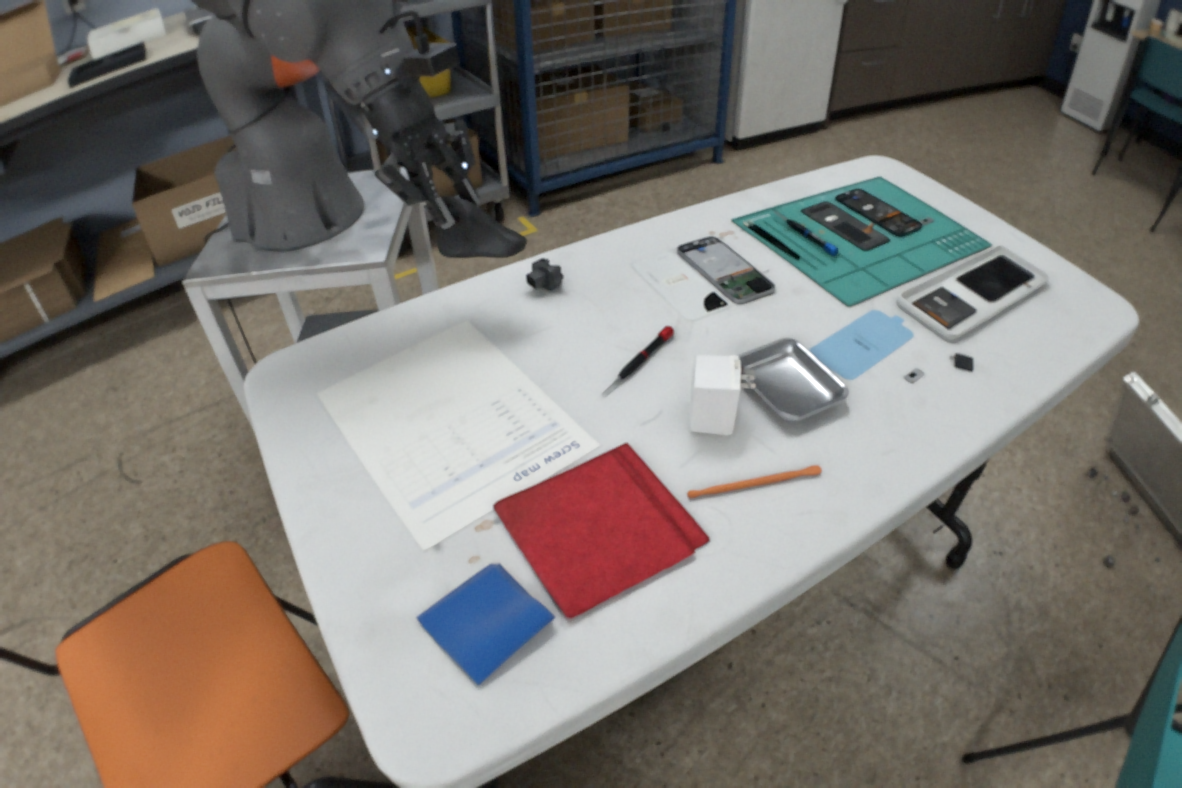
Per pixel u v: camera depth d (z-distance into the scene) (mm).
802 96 2886
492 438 743
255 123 1053
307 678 833
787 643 1342
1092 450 1693
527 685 549
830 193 1137
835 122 3223
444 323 884
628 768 1169
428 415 767
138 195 1883
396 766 496
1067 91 3521
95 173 2042
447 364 827
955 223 1082
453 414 768
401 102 702
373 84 681
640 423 759
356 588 611
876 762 1157
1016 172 2932
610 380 807
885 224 1061
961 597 1399
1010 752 1027
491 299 920
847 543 648
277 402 783
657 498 678
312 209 1166
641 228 1047
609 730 1221
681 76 3004
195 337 2044
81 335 2074
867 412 770
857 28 2801
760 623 1376
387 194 1320
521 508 667
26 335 1718
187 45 1501
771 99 2804
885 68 3064
